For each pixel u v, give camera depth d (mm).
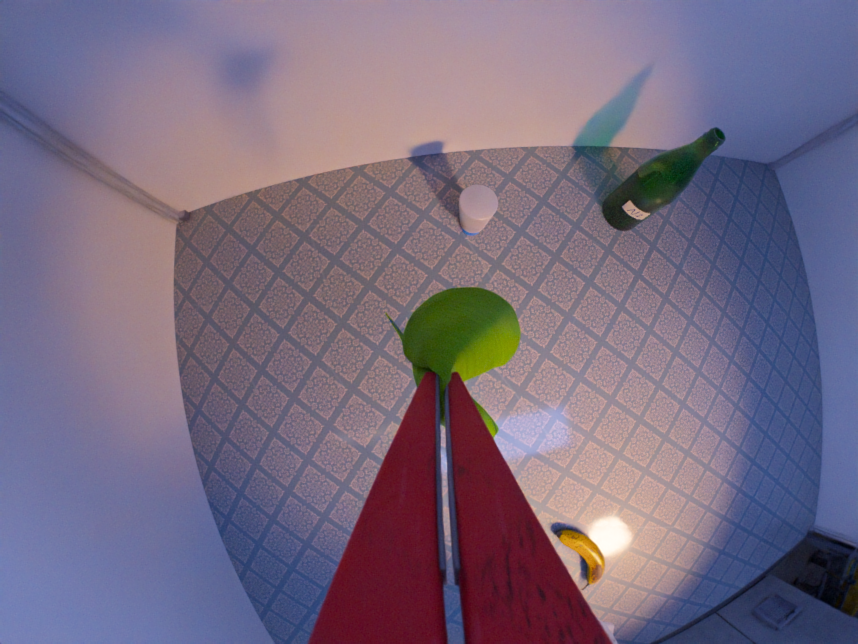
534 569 58
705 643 1187
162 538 304
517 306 606
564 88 469
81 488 182
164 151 328
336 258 563
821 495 699
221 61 243
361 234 574
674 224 685
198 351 498
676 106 526
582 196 652
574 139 637
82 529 154
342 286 560
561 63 408
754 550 648
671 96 494
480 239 608
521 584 55
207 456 478
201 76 247
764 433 679
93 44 97
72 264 229
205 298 510
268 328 529
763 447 675
